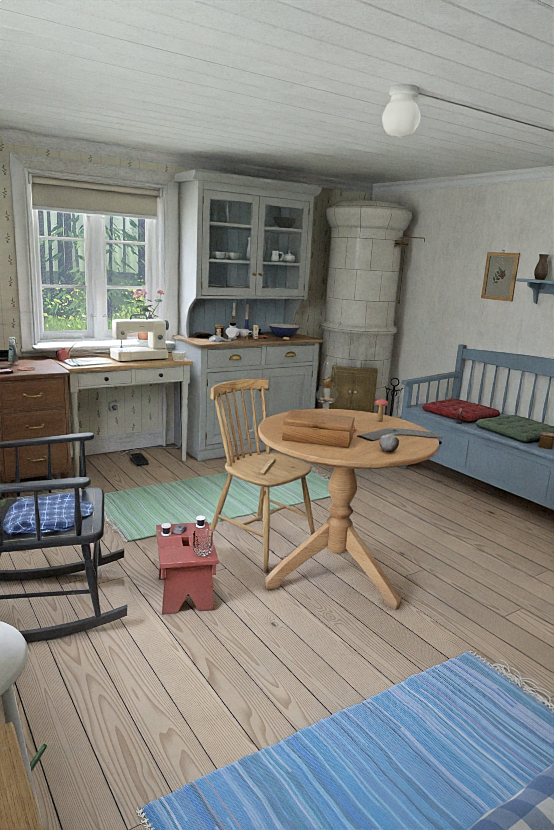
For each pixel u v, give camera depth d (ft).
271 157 12.997
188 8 5.261
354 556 8.794
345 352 15.496
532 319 13.140
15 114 10.039
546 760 5.986
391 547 10.320
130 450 14.489
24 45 6.505
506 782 5.704
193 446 14.260
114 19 5.609
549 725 6.449
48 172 12.067
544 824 3.369
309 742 6.048
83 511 7.778
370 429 8.730
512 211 13.272
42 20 5.744
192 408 14.081
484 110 8.141
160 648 7.380
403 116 7.182
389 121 7.278
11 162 11.642
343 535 8.797
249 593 8.680
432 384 15.761
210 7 5.214
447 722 6.412
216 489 12.388
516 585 9.301
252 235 13.931
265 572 9.278
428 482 13.495
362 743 6.072
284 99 8.137
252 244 13.990
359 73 6.829
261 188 13.758
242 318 15.408
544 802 3.503
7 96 8.827
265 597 8.602
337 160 12.914
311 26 5.517
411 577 9.371
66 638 7.467
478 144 10.417
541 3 4.802
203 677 6.918
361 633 7.893
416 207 15.583
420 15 5.142
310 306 16.660
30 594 7.260
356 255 14.844
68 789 5.400
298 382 15.163
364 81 7.121
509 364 13.534
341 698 6.704
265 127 9.986
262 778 5.602
